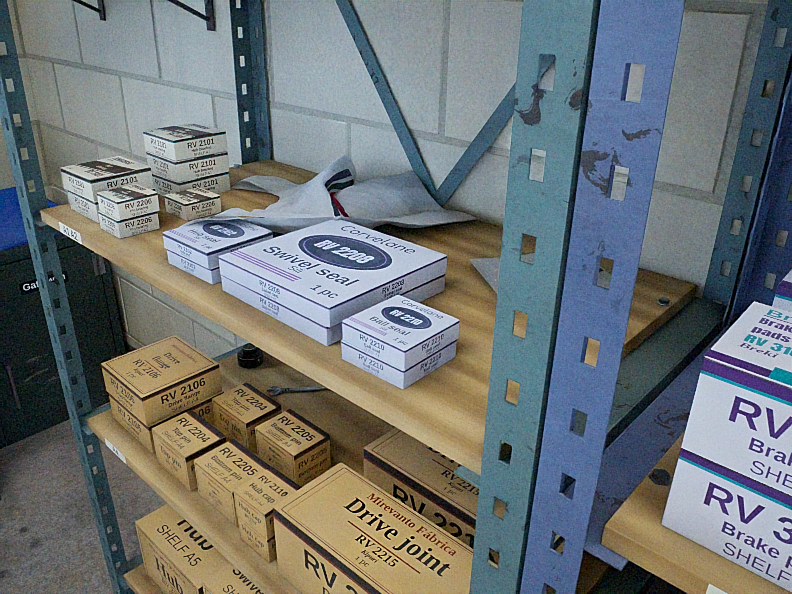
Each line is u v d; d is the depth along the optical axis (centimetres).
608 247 35.4
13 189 201.3
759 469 37.0
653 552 40.9
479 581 51.7
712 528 40.3
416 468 87.2
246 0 117.4
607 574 88.2
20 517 162.2
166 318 183.2
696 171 74.8
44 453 184.3
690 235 77.6
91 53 165.8
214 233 78.6
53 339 108.8
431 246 86.7
